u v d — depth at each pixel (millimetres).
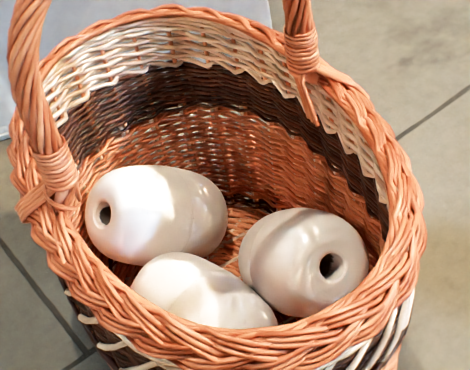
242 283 826
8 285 999
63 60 816
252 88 867
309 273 772
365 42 1202
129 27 834
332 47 1205
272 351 567
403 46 1186
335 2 1274
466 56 1155
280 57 783
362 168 746
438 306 899
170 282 816
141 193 849
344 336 572
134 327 596
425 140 1061
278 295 794
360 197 821
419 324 888
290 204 957
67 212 868
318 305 782
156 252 869
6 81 1111
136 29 844
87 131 877
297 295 778
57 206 662
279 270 782
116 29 836
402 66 1158
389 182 641
